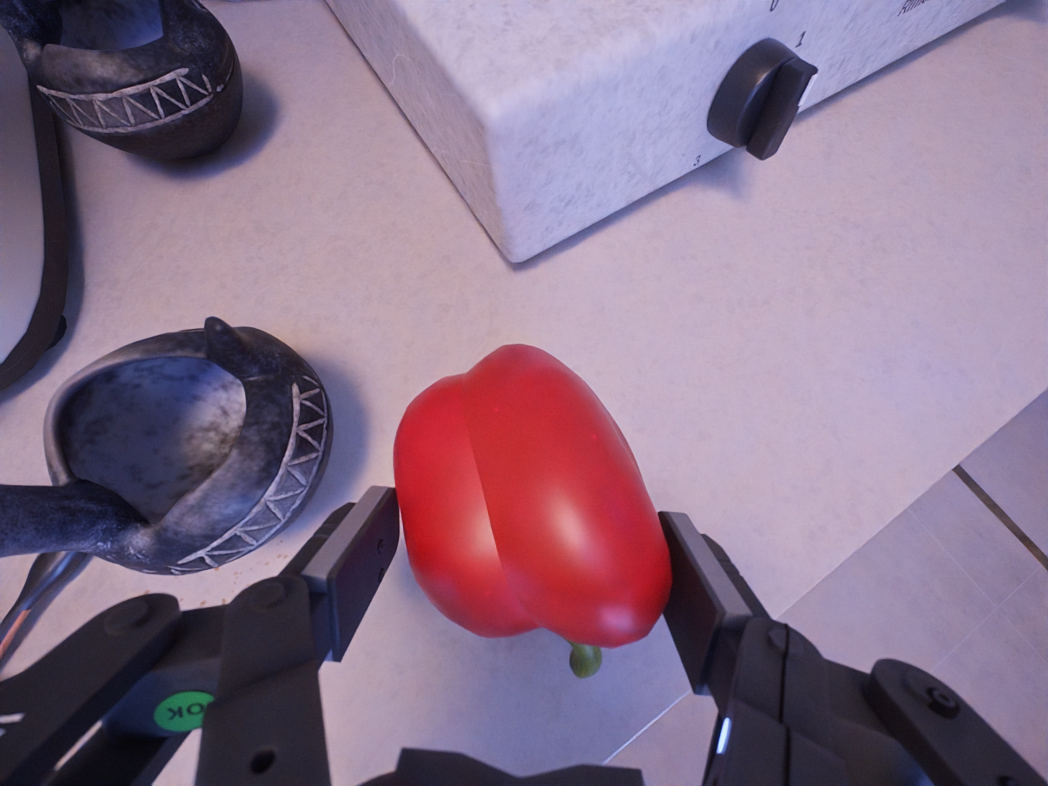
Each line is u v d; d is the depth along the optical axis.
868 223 0.193
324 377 0.171
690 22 0.127
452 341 0.176
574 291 0.182
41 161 0.183
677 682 0.140
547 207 0.155
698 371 0.172
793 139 0.207
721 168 0.202
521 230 0.157
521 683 0.140
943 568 0.985
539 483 0.088
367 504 0.098
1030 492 1.035
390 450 0.162
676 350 0.175
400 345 0.175
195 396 0.151
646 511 0.091
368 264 0.186
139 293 0.182
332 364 0.173
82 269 0.185
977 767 0.051
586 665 0.121
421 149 0.205
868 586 0.973
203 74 0.166
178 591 0.148
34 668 0.053
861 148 0.205
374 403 0.168
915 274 0.185
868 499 0.158
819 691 0.060
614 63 0.123
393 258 0.187
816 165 0.202
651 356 0.174
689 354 0.174
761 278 0.184
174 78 0.160
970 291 0.183
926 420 0.166
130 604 0.062
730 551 0.152
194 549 0.108
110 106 0.156
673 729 0.893
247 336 0.122
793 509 0.156
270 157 0.203
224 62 0.172
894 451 0.163
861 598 0.966
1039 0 0.236
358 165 0.202
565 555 0.084
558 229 0.168
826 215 0.194
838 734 0.062
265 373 0.122
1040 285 0.184
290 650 0.059
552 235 0.169
